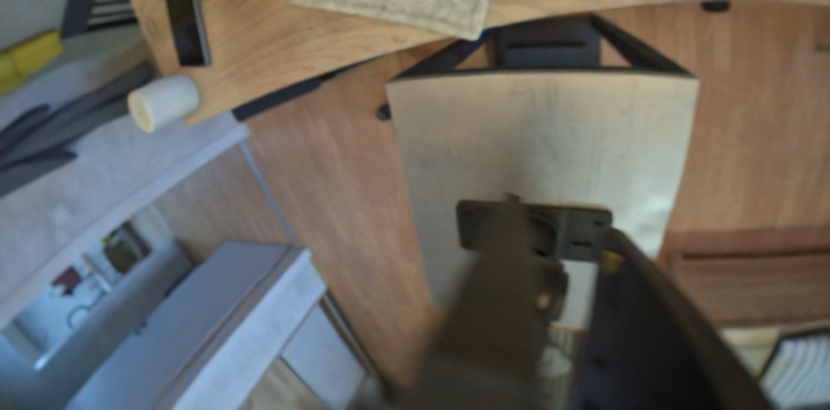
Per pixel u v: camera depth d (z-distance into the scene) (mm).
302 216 1995
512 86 305
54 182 902
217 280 2133
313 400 2184
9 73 501
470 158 371
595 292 110
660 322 66
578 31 779
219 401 1492
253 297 1846
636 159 290
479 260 69
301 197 1893
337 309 2472
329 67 341
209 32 371
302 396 2095
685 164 960
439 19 265
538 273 273
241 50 370
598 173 317
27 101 780
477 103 330
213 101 444
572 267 399
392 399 55
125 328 2613
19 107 754
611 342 86
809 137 663
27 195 806
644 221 322
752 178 853
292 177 1823
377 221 1754
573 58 746
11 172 675
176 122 1379
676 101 243
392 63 1212
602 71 266
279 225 2161
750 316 777
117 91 985
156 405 1307
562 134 311
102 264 5210
